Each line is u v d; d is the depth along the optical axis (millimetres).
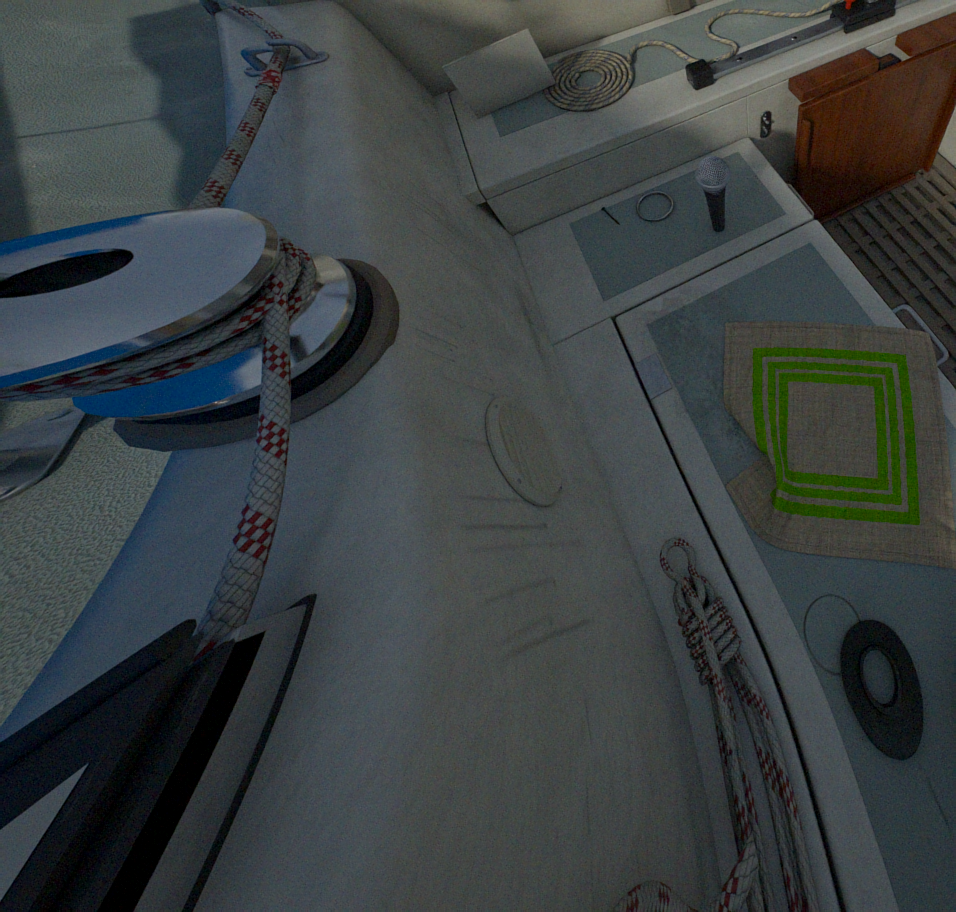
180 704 296
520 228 927
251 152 579
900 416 711
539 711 376
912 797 525
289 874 296
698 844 496
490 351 602
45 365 317
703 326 804
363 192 545
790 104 1046
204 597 349
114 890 281
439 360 493
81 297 326
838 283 838
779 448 677
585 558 522
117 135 883
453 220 722
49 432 621
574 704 406
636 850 430
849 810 522
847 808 523
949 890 512
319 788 303
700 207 943
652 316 820
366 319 428
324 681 319
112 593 361
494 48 847
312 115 614
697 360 773
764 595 598
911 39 1040
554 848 367
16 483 598
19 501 592
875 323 796
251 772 310
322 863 295
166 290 328
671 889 439
